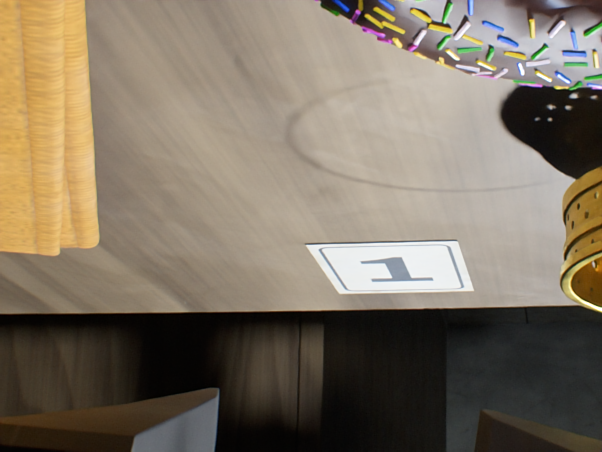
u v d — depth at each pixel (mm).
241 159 358
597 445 221
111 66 302
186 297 496
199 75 306
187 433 226
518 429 237
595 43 210
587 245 329
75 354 1666
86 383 1653
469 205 391
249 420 1616
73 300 504
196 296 494
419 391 2642
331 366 1681
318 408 1611
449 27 205
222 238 425
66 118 302
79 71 279
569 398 3670
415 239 423
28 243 383
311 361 1630
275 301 499
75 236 389
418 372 2633
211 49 293
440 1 201
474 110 324
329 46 291
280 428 1609
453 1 202
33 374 1664
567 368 3696
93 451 183
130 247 436
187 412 223
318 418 1607
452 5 202
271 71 304
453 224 409
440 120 330
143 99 320
